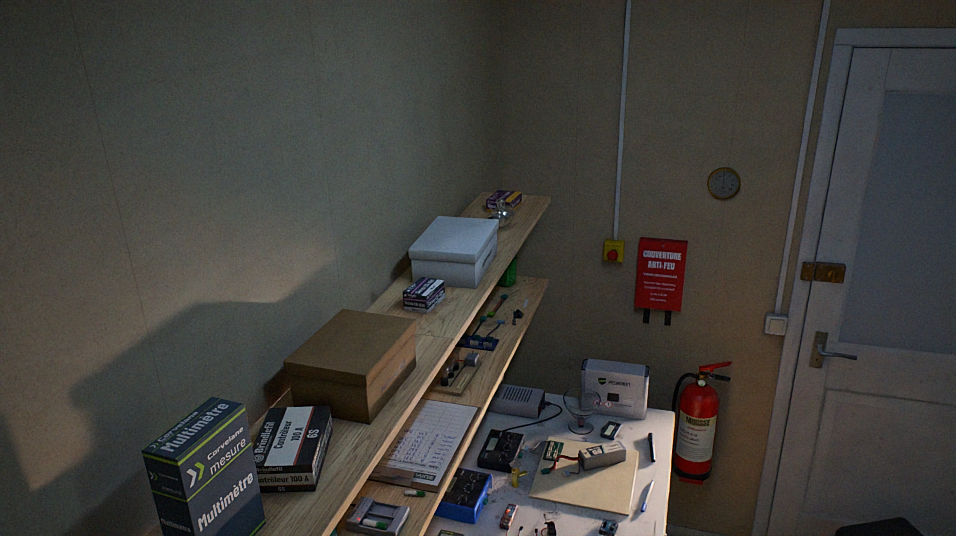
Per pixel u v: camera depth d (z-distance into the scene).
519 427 2.469
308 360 1.214
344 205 1.490
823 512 2.875
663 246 2.580
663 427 2.453
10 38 0.740
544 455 2.307
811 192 2.389
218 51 1.058
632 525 2.033
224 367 1.145
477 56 2.270
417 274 1.727
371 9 1.525
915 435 2.632
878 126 2.273
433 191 1.999
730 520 3.003
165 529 0.887
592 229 2.679
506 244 1.967
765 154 2.397
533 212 2.211
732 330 2.673
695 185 2.505
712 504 2.998
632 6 2.339
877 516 2.805
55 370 0.833
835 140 2.319
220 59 1.064
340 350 1.243
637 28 2.361
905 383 2.564
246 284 1.181
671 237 2.603
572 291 2.803
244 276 1.174
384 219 1.694
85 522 0.898
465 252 1.675
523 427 2.471
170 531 0.884
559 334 2.895
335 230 1.462
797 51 2.251
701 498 3.003
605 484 2.181
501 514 2.085
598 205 2.636
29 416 0.805
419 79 1.821
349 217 1.517
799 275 2.507
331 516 1.013
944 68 2.157
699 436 2.696
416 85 1.806
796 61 2.263
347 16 1.426
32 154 0.777
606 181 2.592
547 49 2.471
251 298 1.199
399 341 1.282
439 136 2.003
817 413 2.706
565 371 2.955
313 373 1.202
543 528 2.028
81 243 0.851
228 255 1.127
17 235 0.769
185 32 0.987
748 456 2.861
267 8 1.165
